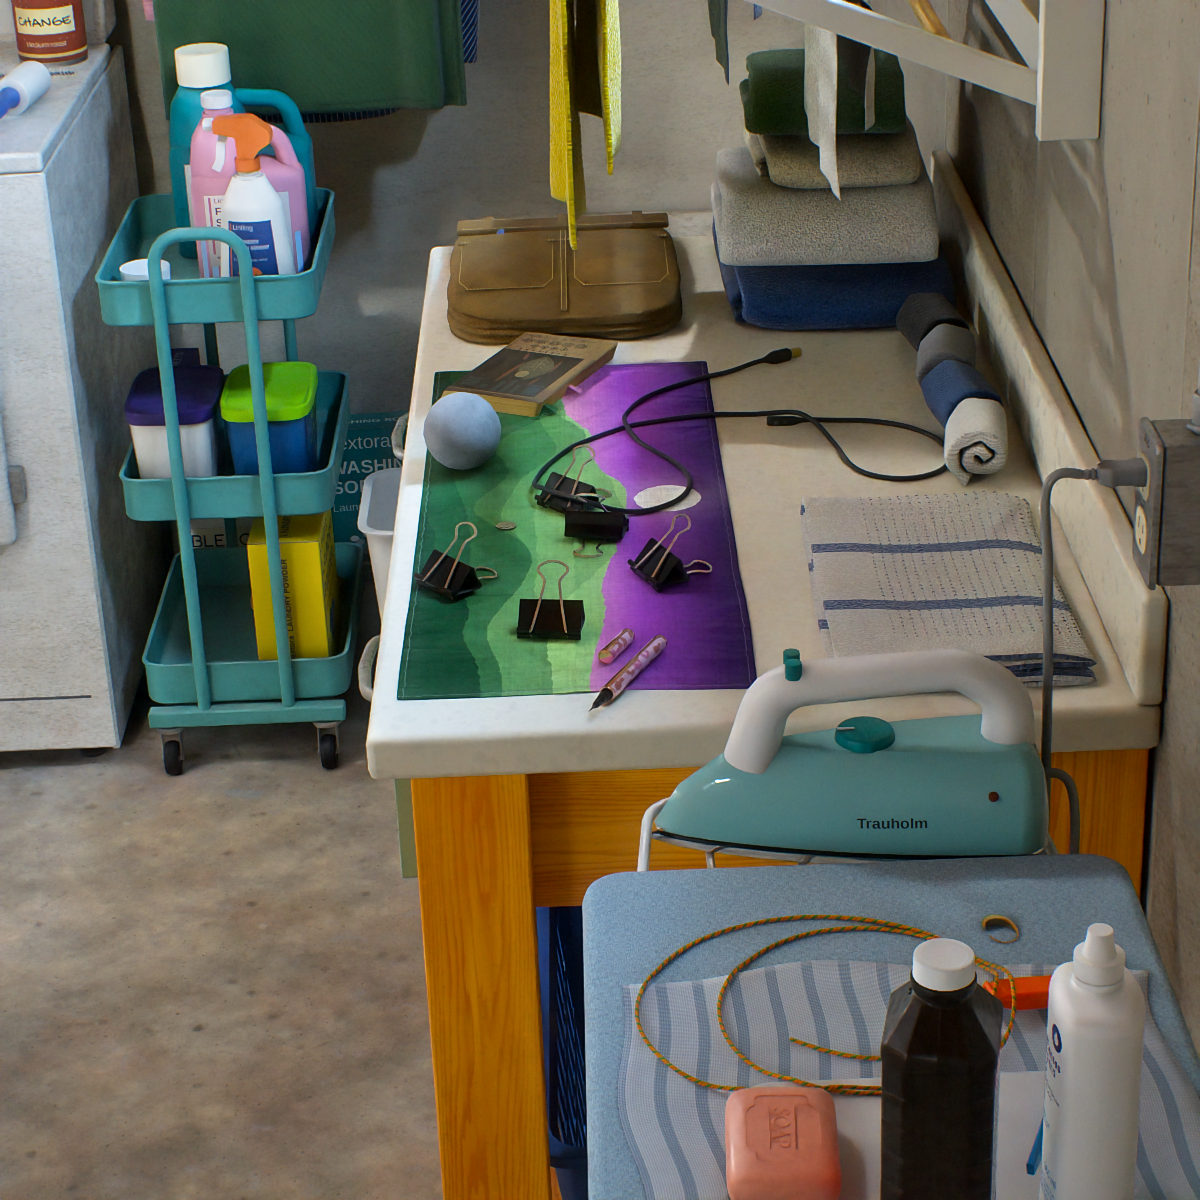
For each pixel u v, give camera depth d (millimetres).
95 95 3830
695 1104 1554
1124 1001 1357
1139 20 1970
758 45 4157
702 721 1984
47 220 3472
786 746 1828
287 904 3472
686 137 4219
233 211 3516
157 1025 3231
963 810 1804
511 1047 2123
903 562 2179
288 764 3816
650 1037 1616
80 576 3691
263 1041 3192
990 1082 1357
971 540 2211
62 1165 2987
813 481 2390
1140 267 2003
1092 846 2051
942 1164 1377
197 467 3655
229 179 3604
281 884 3518
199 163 3607
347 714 3949
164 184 4239
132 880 3542
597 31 2390
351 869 3546
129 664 3917
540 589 2201
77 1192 2942
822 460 2434
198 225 3635
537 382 2595
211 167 3601
